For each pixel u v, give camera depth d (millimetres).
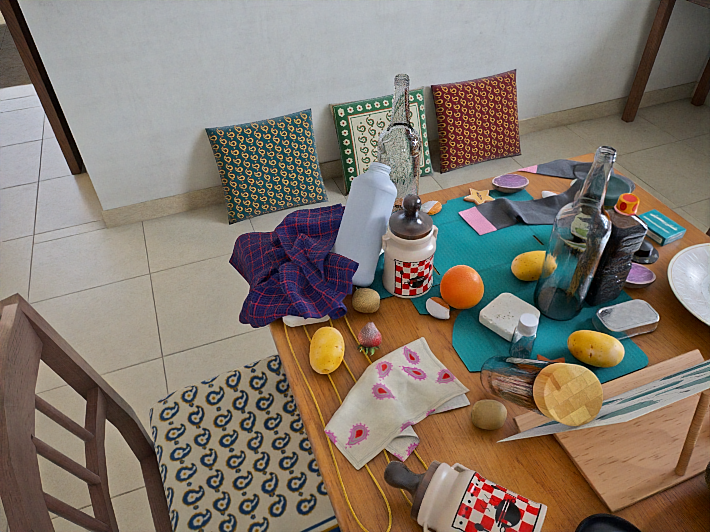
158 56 2038
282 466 1059
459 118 2551
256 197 2347
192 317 1995
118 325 1974
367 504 722
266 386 1167
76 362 904
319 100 2388
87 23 1889
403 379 847
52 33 1870
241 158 2283
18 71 3706
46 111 2486
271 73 2235
